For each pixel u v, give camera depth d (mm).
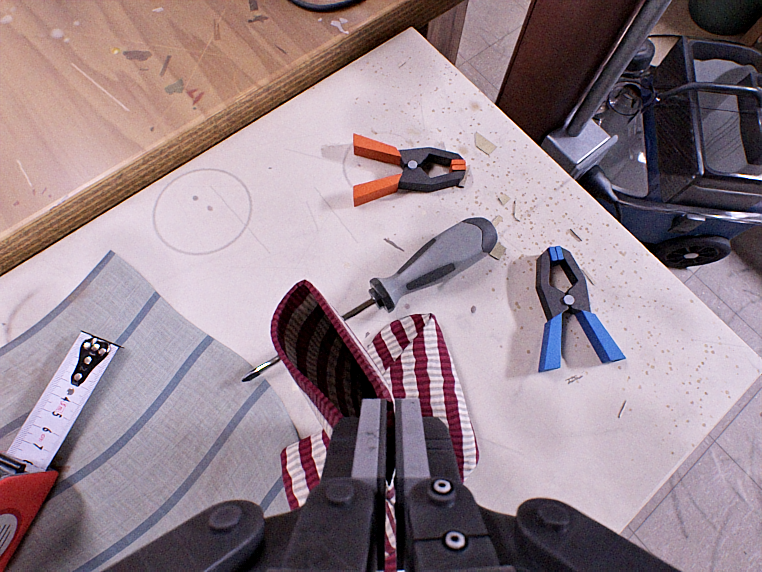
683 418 296
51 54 340
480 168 349
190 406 283
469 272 322
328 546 68
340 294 312
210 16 359
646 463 286
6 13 351
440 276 297
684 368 307
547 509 74
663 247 1096
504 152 355
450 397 278
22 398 280
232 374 290
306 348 169
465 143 356
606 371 304
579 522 73
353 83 369
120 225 320
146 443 274
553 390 298
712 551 979
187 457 273
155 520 262
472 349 304
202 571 63
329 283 314
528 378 300
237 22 358
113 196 326
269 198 333
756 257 1212
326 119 357
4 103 325
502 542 75
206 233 322
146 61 342
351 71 373
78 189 306
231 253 318
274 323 150
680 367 307
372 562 79
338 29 361
